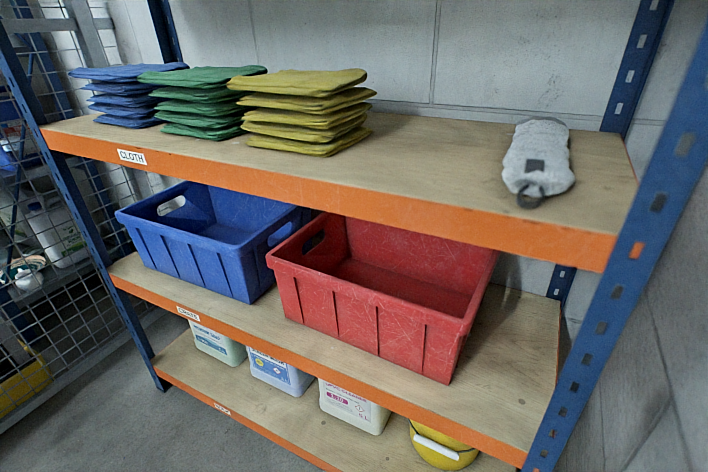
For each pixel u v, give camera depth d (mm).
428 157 540
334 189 471
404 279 895
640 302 588
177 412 1151
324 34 788
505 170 431
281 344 731
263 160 547
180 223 1048
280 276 720
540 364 673
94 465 1019
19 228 1694
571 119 651
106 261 977
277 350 736
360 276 910
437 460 846
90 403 1187
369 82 792
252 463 1013
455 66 698
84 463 1024
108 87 716
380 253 922
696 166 287
